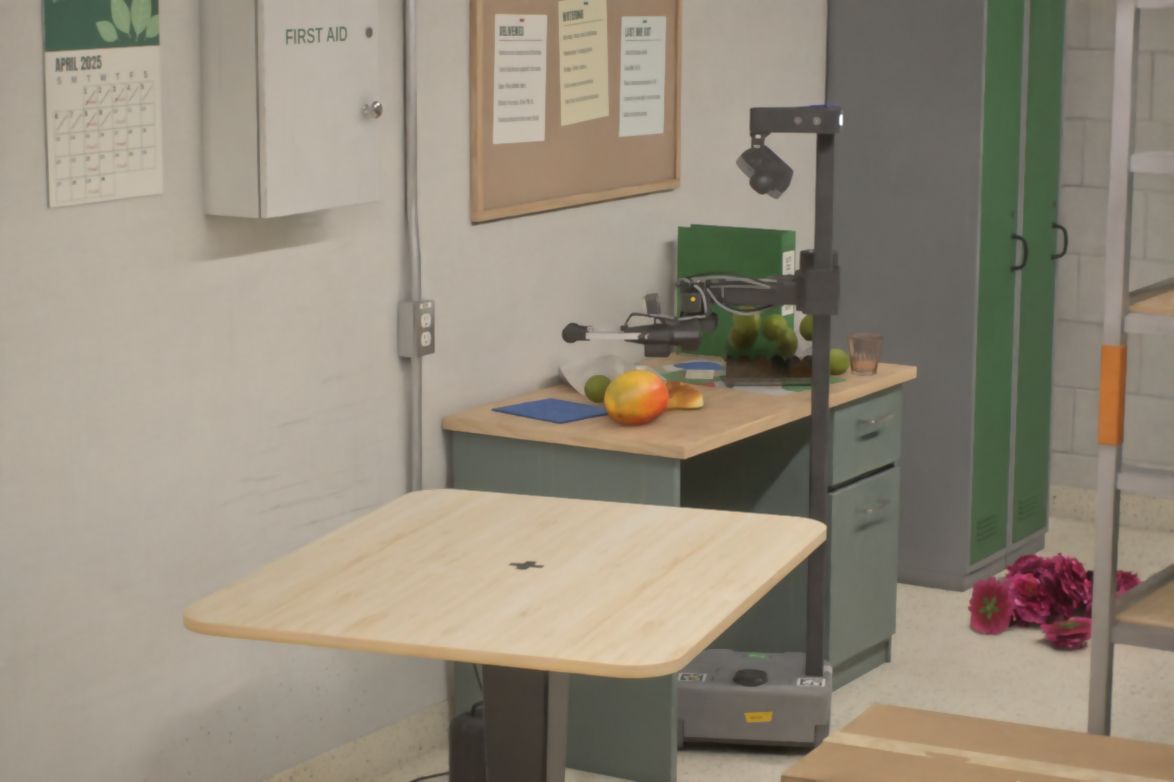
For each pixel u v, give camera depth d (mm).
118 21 4667
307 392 5260
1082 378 7932
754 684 5715
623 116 6196
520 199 5847
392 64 5402
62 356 4634
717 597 4132
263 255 5096
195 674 5040
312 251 5229
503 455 5617
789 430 6062
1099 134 7790
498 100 5730
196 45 4865
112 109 4676
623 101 6189
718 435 5488
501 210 5772
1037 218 7320
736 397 5910
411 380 5541
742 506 6156
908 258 7075
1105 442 4124
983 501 7177
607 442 5458
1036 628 6782
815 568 5740
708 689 5721
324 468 5333
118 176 4706
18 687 4619
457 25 5590
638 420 5556
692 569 4308
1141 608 4240
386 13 5367
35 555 4624
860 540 6202
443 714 5793
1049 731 3653
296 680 5320
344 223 5312
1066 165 7858
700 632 3929
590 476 5510
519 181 5836
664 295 6475
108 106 4666
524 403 5792
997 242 7087
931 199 7015
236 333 5048
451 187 5629
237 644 5143
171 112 4823
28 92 4498
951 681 6308
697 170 6558
